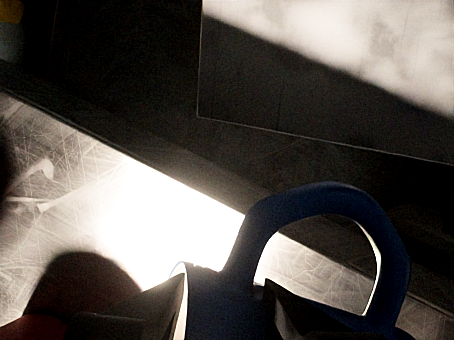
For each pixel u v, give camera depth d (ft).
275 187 3.646
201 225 1.156
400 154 1.312
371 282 1.049
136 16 3.623
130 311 0.551
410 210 3.072
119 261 1.279
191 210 1.153
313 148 3.454
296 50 1.325
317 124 1.366
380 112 1.297
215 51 1.406
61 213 1.299
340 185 0.706
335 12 1.262
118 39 3.732
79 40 3.855
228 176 1.224
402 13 1.208
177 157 1.227
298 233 1.106
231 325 0.652
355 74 1.291
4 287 1.468
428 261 3.395
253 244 0.688
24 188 1.319
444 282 1.116
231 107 1.441
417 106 1.261
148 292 0.612
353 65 1.285
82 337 0.457
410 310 1.037
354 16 1.249
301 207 0.687
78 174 1.240
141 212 1.206
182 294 0.694
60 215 1.303
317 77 1.327
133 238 1.240
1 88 1.257
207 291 0.676
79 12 3.780
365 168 3.367
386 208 3.400
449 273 3.369
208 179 1.184
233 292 0.692
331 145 3.402
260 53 1.362
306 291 1.111
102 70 3.864
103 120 1.272
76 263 1.335
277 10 1.311
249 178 3.699
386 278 0.745
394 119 1.290
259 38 1.351
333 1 1.255
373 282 1.047
